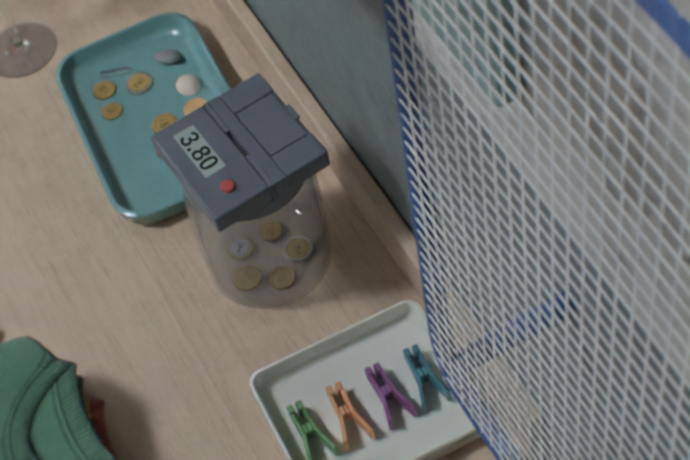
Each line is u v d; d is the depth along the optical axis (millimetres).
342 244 1275
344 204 1297
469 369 913
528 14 768
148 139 1355
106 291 1276
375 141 1191
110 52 1416
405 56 670
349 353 1211
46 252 1306
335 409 1168
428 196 777
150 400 1211
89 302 1271
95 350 1244
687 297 752
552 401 721
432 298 858
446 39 608
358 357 1208
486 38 563
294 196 1149
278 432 1175
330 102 1268
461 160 1001
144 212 1288
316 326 1232
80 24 1455
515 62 547
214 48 1416
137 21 1448
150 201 1316
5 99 1412
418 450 1156
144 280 1277
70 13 1465
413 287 1239
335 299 1245
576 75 498
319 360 1209
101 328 1255
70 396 1139
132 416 1205
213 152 1141
